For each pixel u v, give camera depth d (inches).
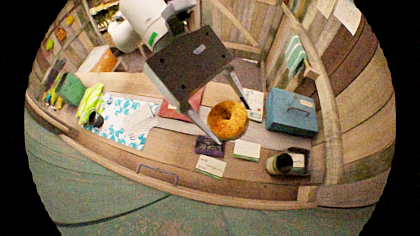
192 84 7.57
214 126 9.91
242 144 21.88
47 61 23.40
